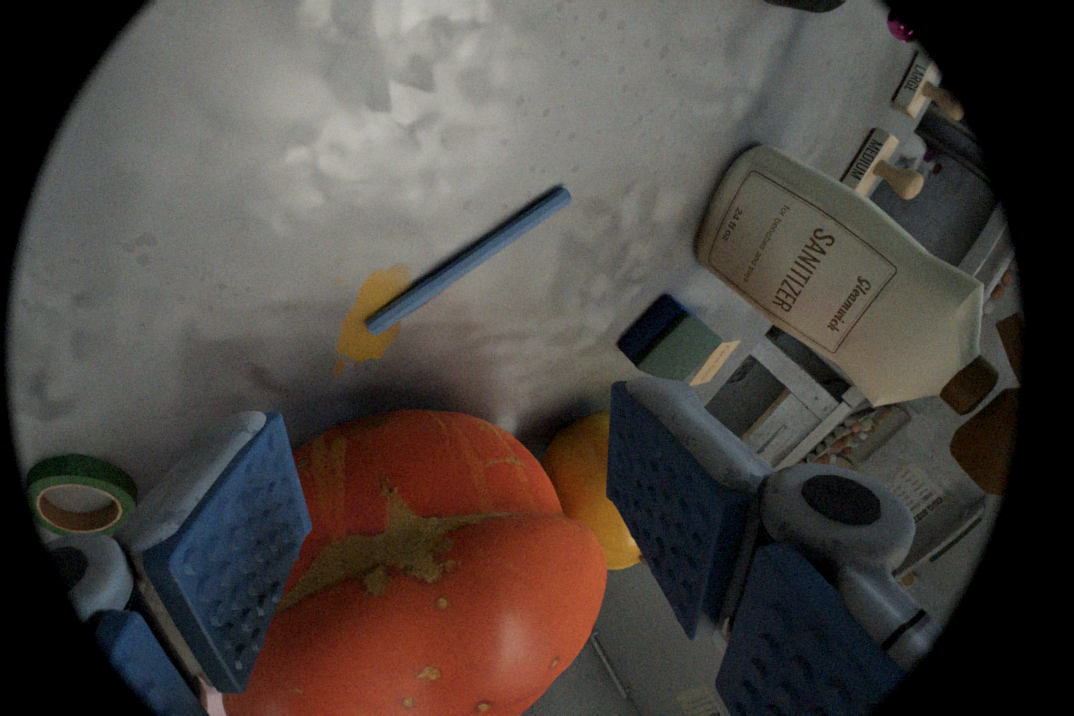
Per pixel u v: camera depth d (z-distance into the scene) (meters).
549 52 0.198
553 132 0.228
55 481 0.207
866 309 0.242
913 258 0.222
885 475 1.711
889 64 0.305
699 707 1.665
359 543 0.209
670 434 0.061
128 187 0.156
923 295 0.214
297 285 0.222
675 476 0.057
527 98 0.209
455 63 0.184
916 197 1.569
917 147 1.261
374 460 0.231
